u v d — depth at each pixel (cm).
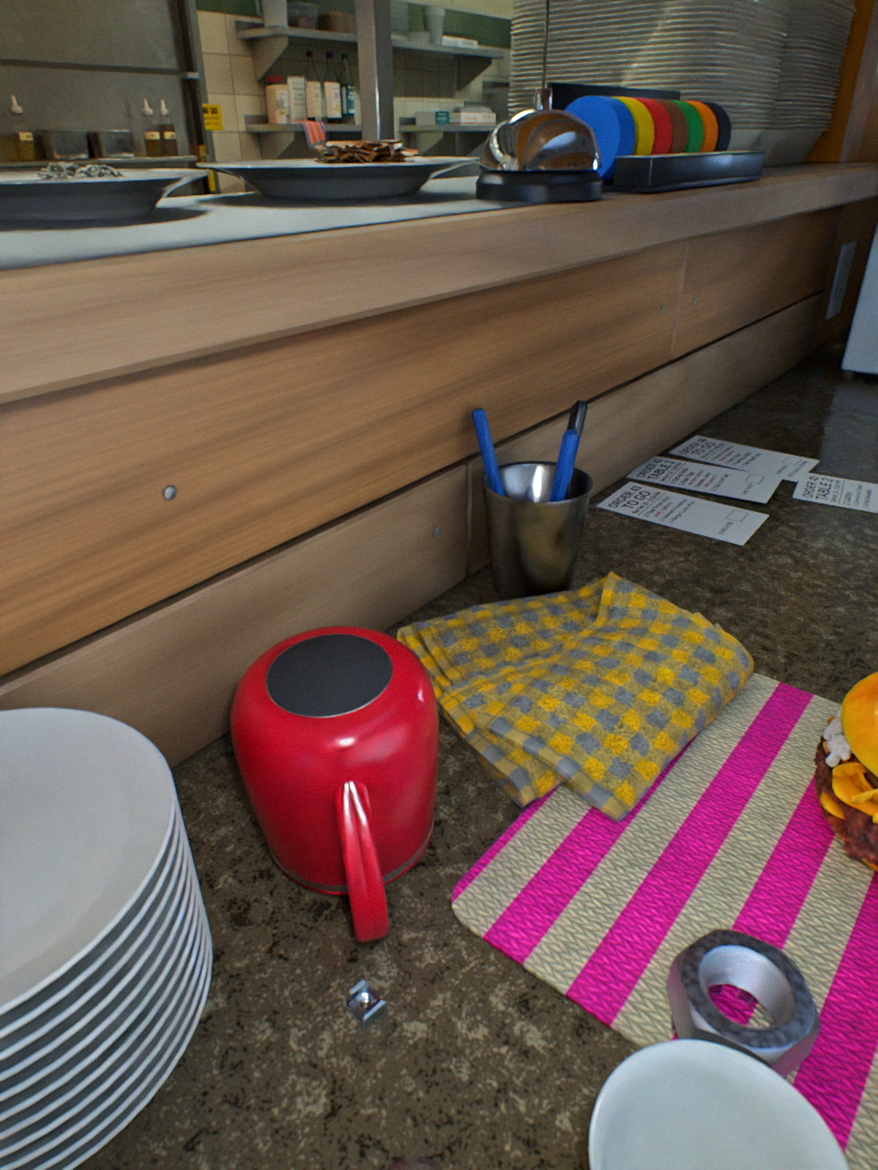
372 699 32.2
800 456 85.3
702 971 29.1
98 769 30.2
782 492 76.8
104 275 26.1
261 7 349.4
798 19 85.1
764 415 97.9
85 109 303.9
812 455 85.5
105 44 302.3
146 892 25.4
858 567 63.3
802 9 84.9
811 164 102.0
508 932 34.3
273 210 45.0
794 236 99.9
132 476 36.4
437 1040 30.5
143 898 25.2
